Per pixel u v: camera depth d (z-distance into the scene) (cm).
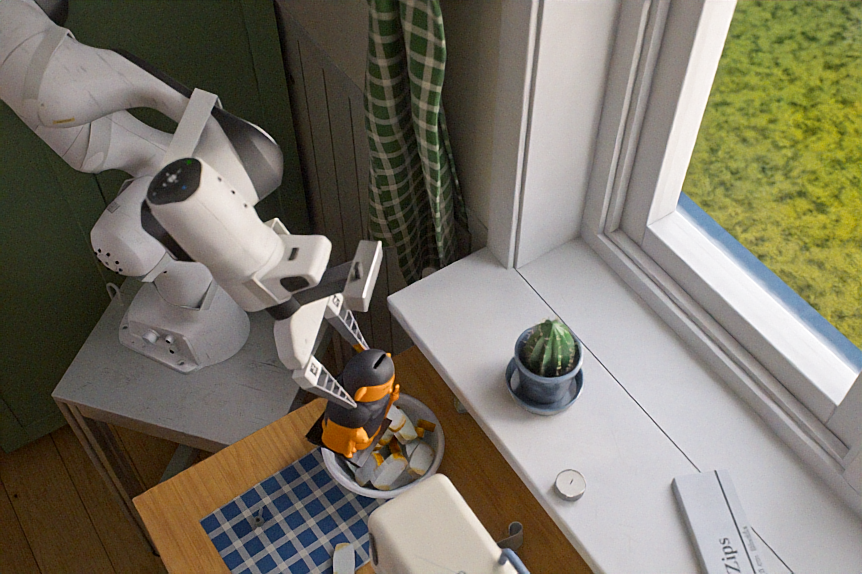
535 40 112.9
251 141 113.3
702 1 109.1
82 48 115.5
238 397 162.7
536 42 113.1
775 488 124.5
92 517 223.3
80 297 203.6
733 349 131.7
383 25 118.8
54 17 127.6
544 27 111.1
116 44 167.3
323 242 111.0
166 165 107.1
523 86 117.7
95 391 163.5
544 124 124.3
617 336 138.7
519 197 134.0
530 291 143.6
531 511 143.9
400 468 139.0
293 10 178.4
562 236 147.2
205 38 176.7
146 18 167.1
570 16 112.4
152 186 105.2
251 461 148.9
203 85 183.7
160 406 161.7
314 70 183.4
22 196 177.9
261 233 109.2
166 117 184.0
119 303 174.6
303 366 115.6
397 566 108.9
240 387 163.9
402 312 141.3
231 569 138.5
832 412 122.6
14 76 113.0
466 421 153.1
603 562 118.6
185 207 102.7
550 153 129.7
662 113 124.2
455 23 127.8
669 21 115.3
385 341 226.6
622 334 138.9
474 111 134.5
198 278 151.2
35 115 115.1
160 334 164.1
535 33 111.9
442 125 131.4
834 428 123.6
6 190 175.1
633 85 123.2
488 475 147.4
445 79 137.7
